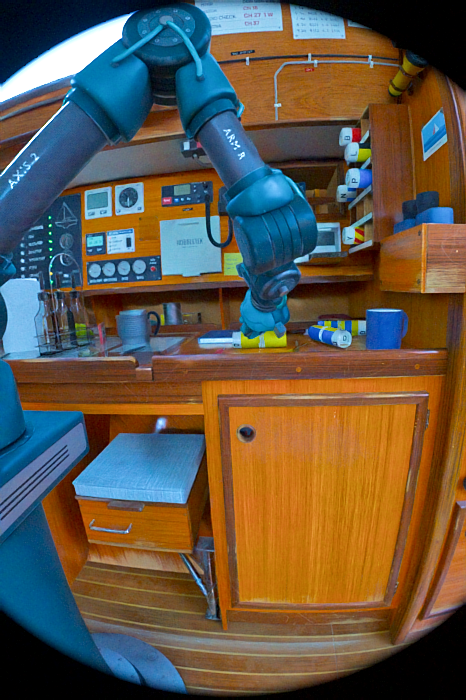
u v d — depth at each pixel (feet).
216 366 2.011
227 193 1.221
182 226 3.318
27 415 1.607
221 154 1.140
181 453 3.099
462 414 1.753
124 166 3.118
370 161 2.133
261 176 1.142
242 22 1.900
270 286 1.455
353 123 2.384
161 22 0.891
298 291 4.300
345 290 4.222
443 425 1.877
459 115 1.419
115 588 3.148
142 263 3.489
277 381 2.051
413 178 2.119
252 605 2.417
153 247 3.473
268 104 2.315
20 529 1.212
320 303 4.277
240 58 2.096
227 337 2.861
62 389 2.257
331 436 2.042
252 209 1.152
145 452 3.148
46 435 1.363
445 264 1.610
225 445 2.120
